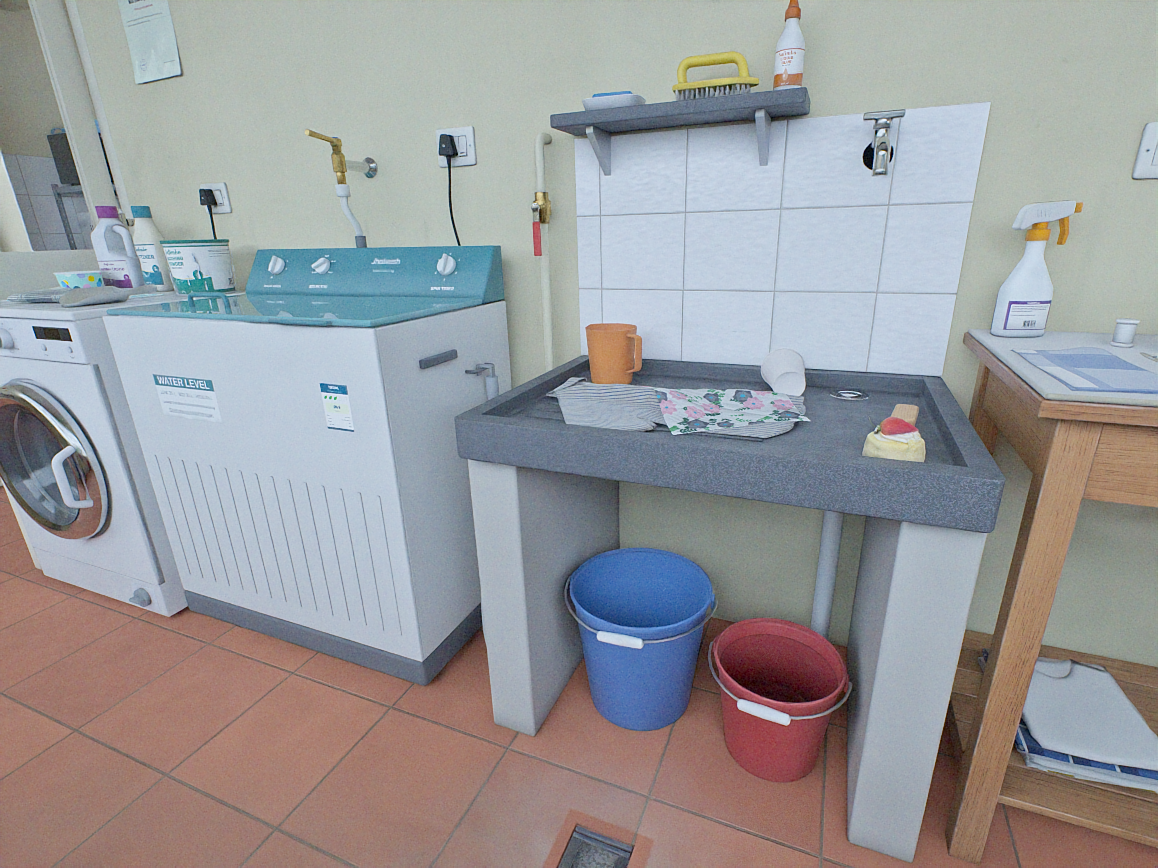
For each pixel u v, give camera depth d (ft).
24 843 3.341
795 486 2.605
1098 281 3.406
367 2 4.586
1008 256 3.532
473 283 4.501
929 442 2.975
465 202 4.804
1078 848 3.177
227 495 4.480
